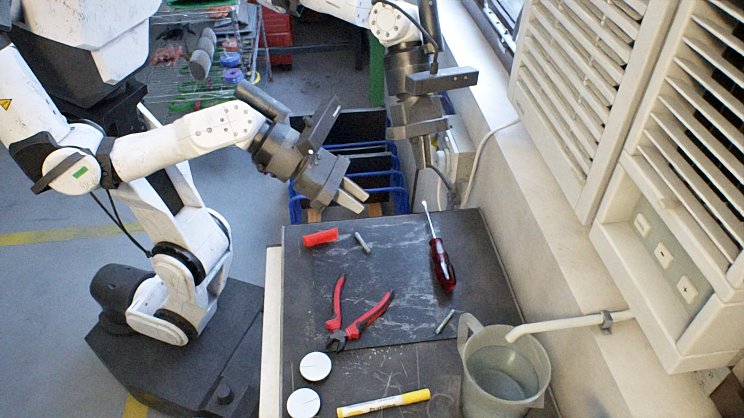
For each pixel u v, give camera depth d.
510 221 0.901
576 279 0.697
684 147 0.476
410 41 0.853
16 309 1.854
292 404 0.736
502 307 0.877
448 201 1.254
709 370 0.561
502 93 1.058
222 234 1.246
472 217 1.041
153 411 1.568
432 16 0.837
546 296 0.770
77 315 1.833
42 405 1.581
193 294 1.224
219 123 0.791
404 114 0.869
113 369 1.488
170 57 2.262
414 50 0.845
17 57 0.691
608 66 0.588
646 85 0.545
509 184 0.889
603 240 0.635
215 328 1.591
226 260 1.346
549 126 0.776
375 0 0.832
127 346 1.545
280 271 0.979
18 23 0.741
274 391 0.799
